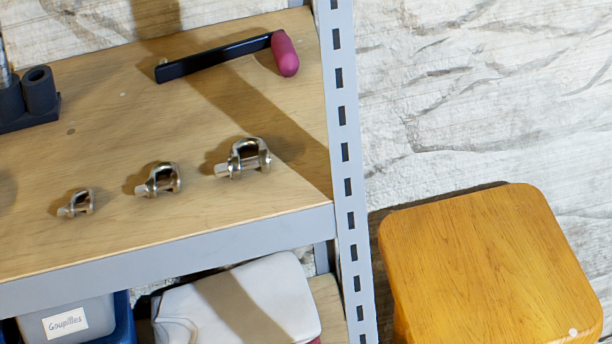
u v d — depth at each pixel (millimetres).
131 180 1033
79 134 1096
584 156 1738
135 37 1279
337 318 1526
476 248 1475
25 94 1087
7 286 891
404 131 1554
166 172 1049
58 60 1229
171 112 1143
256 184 1043
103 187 1020
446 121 1581
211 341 1374
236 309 1433
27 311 915
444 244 1477
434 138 1586
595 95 1687
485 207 1552
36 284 907
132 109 1144
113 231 963
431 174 1615
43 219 968
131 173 1043
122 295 1355
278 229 1014
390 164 1571
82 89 1174
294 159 1083
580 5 1588
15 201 987
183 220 987
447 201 1558
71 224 966
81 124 1112
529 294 1405
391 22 1455
